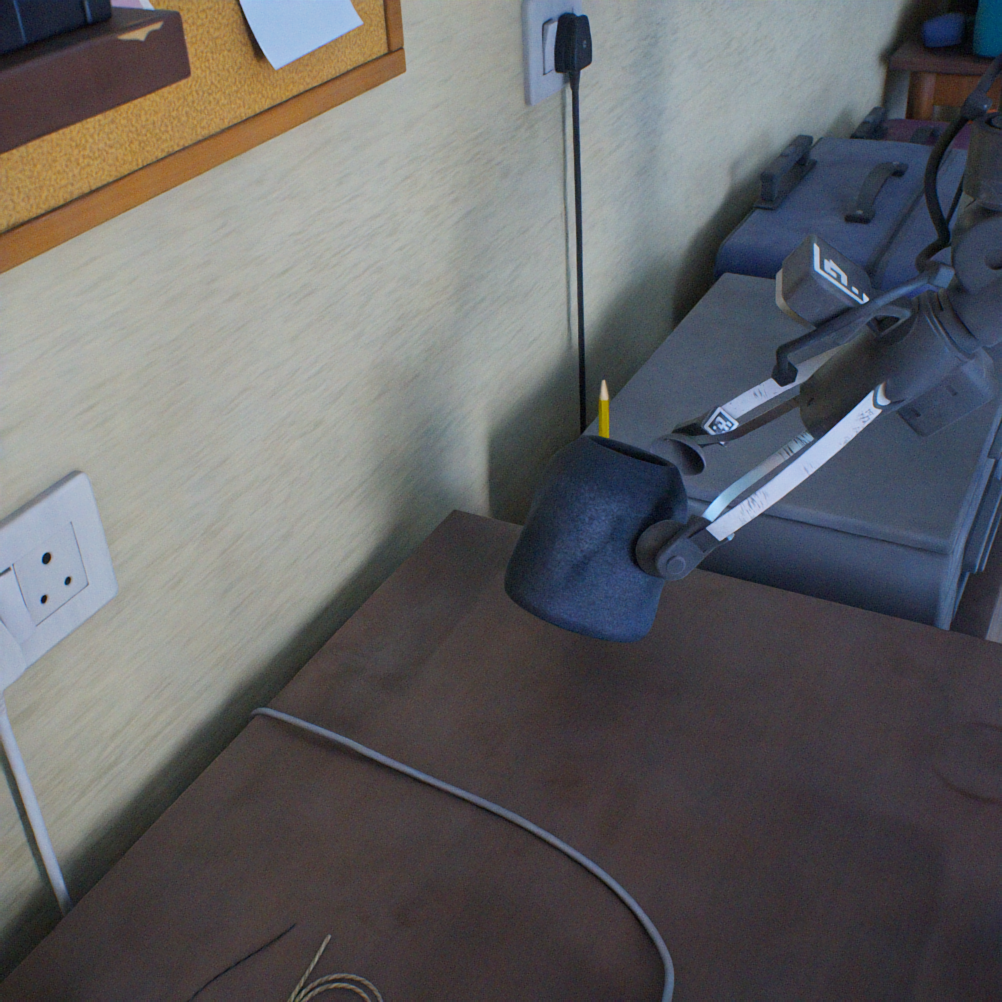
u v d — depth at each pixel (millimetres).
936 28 2343
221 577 881
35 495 709
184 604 851
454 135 1038
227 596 893
